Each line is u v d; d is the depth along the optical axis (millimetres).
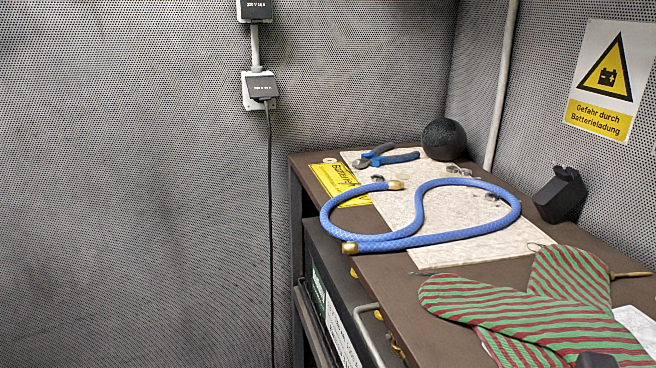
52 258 993
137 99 907
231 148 1011
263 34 927
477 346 484
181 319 1166
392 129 1116
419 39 1037
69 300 1048
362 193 831
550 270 605
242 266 1154
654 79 611
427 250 654
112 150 934
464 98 1050
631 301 559
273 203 1103
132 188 981
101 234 1004
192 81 924
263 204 1096
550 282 579
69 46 832
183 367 1235
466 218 749
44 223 955
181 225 1053
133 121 922
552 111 793
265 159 1047
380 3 974
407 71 1062
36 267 991
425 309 539
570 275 595
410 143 1126
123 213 999
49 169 912
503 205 793
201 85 933
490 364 461
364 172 931
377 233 706
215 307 1183
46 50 824
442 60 1077
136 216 1011
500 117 922
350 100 1049
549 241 683
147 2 840
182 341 1197
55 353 1096
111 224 1001
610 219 702
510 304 525
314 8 936
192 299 1150
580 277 591
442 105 1131
